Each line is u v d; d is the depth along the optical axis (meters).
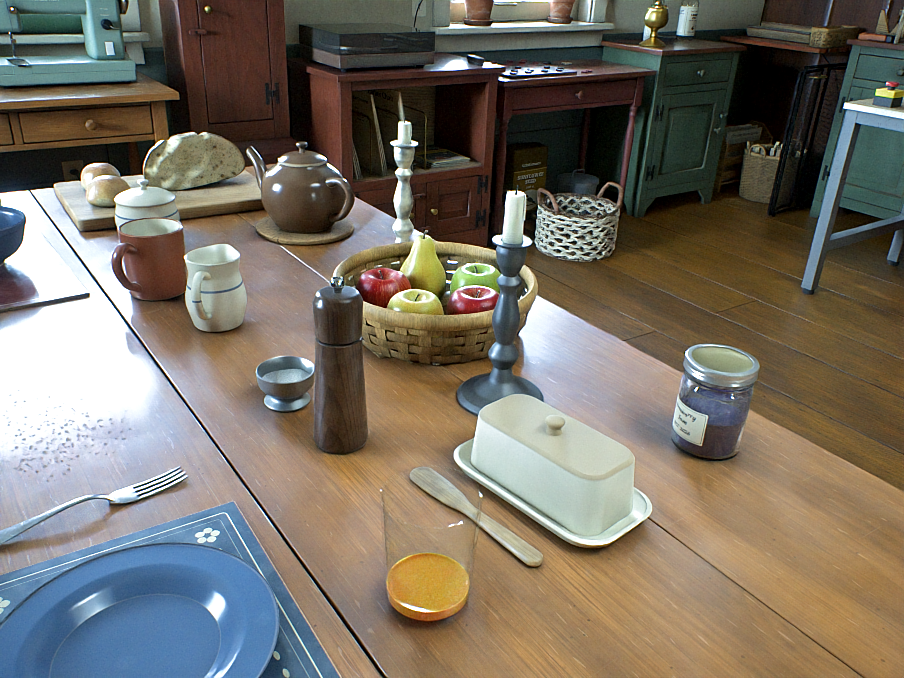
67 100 2.351
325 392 0.784
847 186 4.029
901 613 0.647
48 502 0.729
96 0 2.489
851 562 0.699
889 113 2.835
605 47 4.017
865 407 2.454
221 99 2.853
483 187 3.386
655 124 3.901
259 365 0.888
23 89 2.437
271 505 0.735
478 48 3.639
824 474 0.815
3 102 2.265
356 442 0.811
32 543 0.681
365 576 0.658
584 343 1.061
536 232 3.587
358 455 0.811
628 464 0.705
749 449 0.850
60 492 0.742
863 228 3.328
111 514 0.717
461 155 3.420
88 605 0.599
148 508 0.726
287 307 1.127
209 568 0.626
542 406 0.784
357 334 0.768
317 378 0.786
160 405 0.882
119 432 0.833
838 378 2.617
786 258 3.629
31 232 1.357
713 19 4.431
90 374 0.938
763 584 0.669
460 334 0.959
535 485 0.727
